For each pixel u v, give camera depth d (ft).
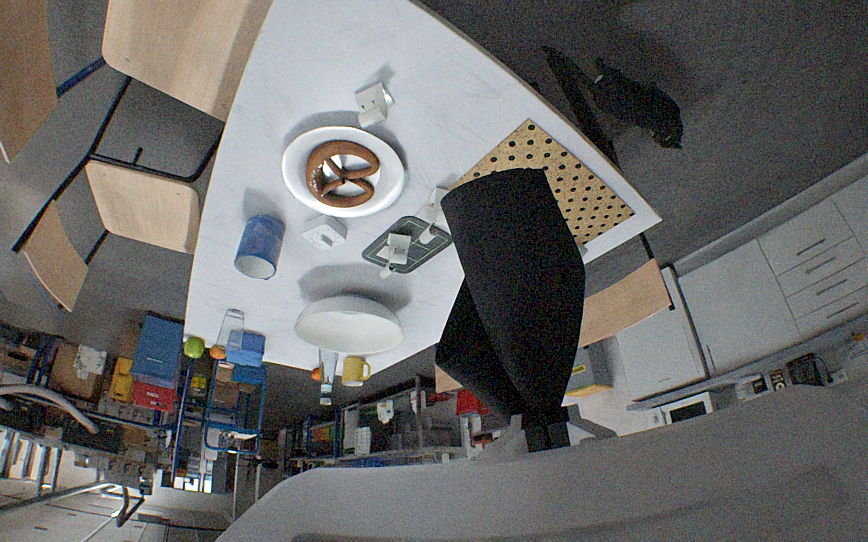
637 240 6.809
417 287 2.981
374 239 2.392
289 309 3.208
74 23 2.329
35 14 0.937
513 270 0.484
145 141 3.931
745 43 3.164
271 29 1.154
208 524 34.818
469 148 1.785
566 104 4.157
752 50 3.224
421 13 1.179
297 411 20.478
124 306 8.003
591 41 3.409
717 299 6.425
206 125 3.940
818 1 2.464
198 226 3.456
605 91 3.151
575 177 1.973
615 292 3.982
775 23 2.851
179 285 7.248
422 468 0.377
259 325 3.495
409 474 0.368
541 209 0.690
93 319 8.669
